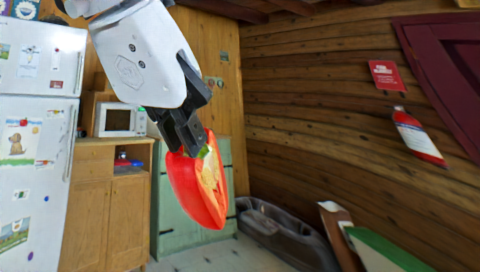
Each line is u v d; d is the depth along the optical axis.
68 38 1.989
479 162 2.443
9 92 1.715
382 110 2.724
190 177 0.287
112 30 0.270
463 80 2.492
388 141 2.689
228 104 3.733
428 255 2.597
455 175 2.502
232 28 4.156
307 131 3.147
